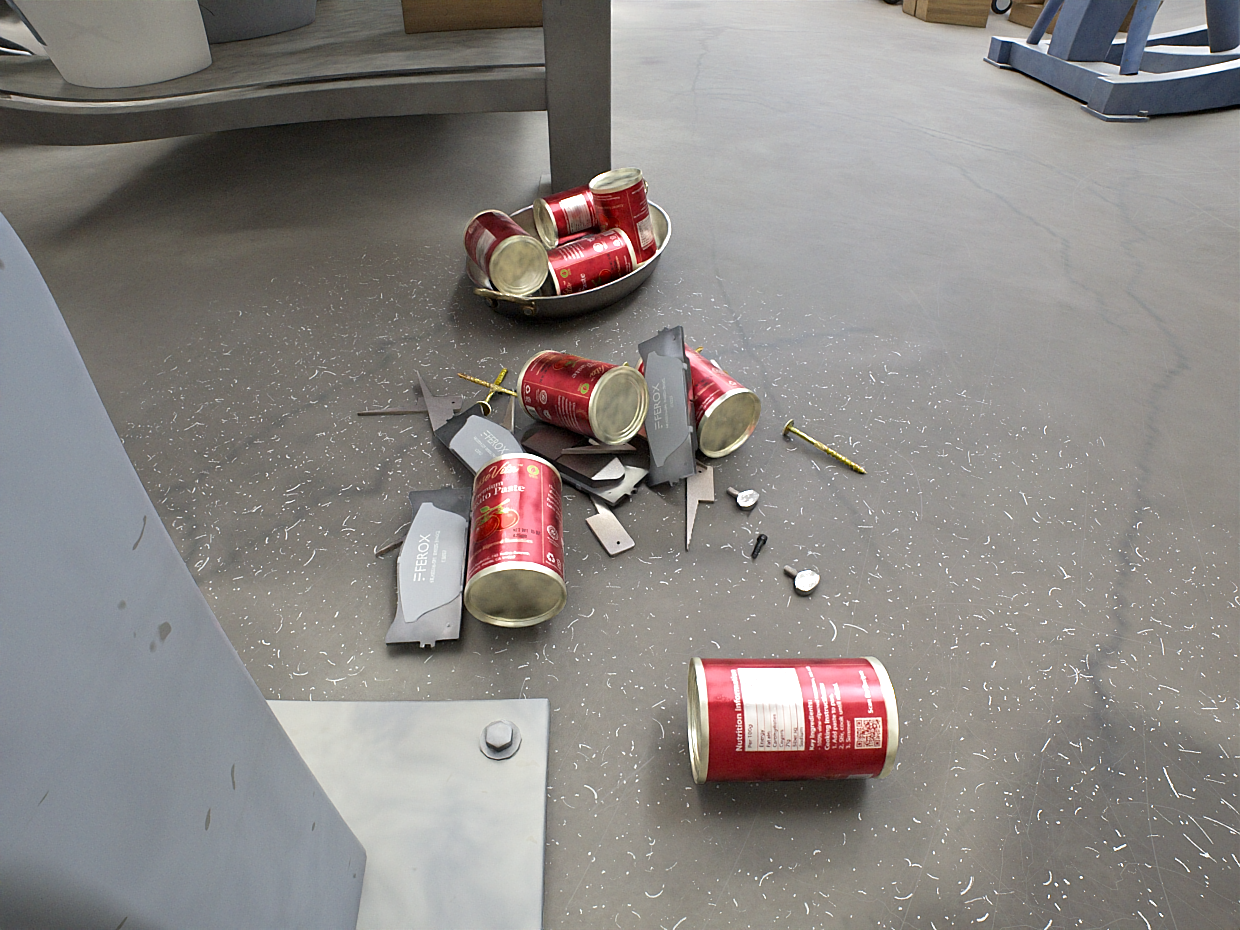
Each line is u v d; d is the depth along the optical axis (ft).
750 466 2.177
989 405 2.418
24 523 0.490
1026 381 2.532
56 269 3.416
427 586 1.743
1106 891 1.221
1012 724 1.496
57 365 0.530
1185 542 1.897
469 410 2.298
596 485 2.048
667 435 2.085
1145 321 2.909
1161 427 2.320
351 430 2.326
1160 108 5.717
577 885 1.266
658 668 1.629
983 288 3.098
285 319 2.905
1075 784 1.372
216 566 1.866
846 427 2.326
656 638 1.692
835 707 1.301
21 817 0.494
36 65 4.275
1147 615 1.703
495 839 1.293
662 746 1.483
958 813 1.347
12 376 0.483
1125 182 4.407
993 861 1.263
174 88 3.774
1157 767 1.394
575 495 2.079
